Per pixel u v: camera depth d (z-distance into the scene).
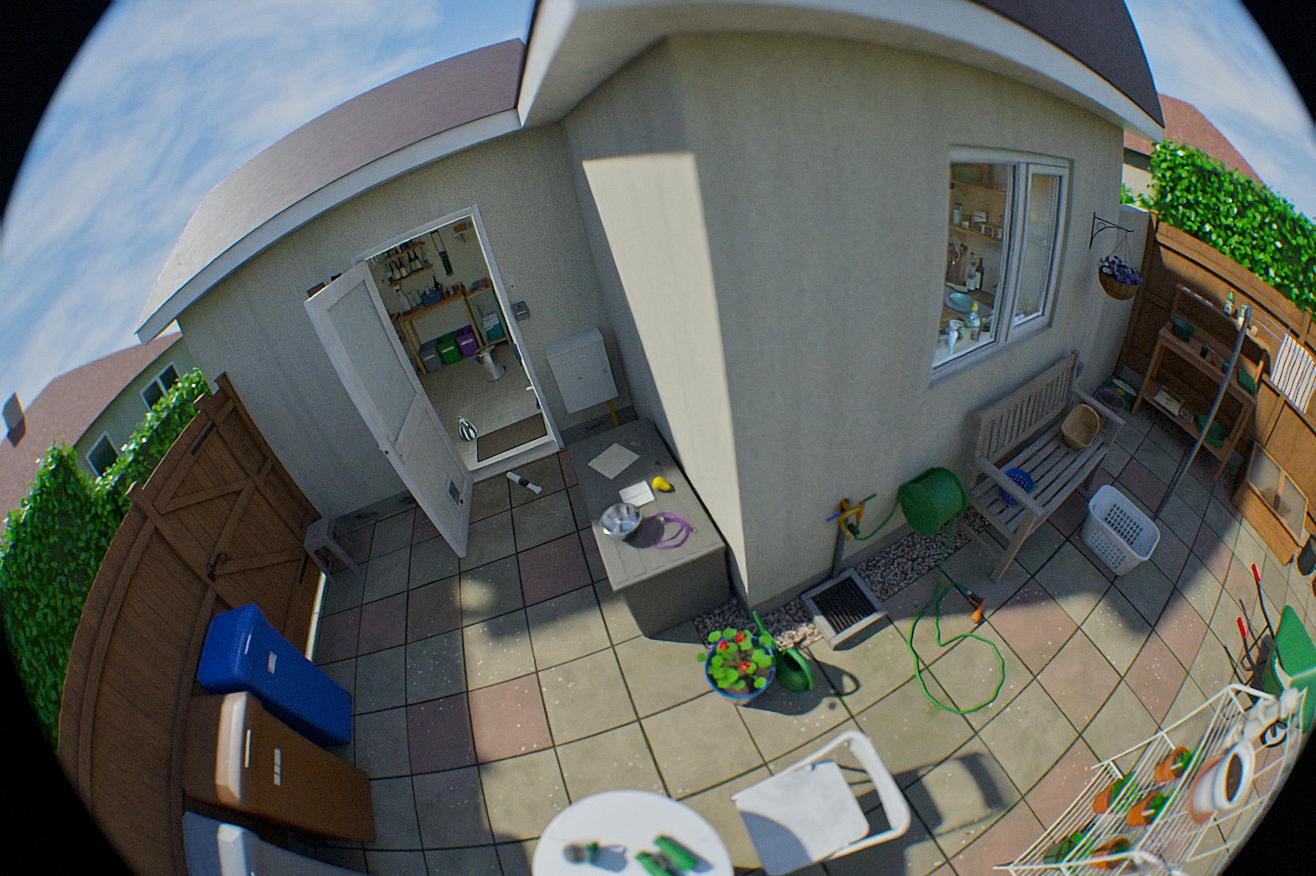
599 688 1.991
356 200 2.072
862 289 1.279
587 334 3.131
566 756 1.698
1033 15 0.574
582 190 2.396
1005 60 0.716
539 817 1.435
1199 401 2.000
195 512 1.538
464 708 1.924
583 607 2.408
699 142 0.884
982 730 1.379
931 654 1.780
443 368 5.551
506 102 2.007
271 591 2.062
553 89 1.112
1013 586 1.908
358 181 1.830
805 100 0.892
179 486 1.440
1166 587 1.406
